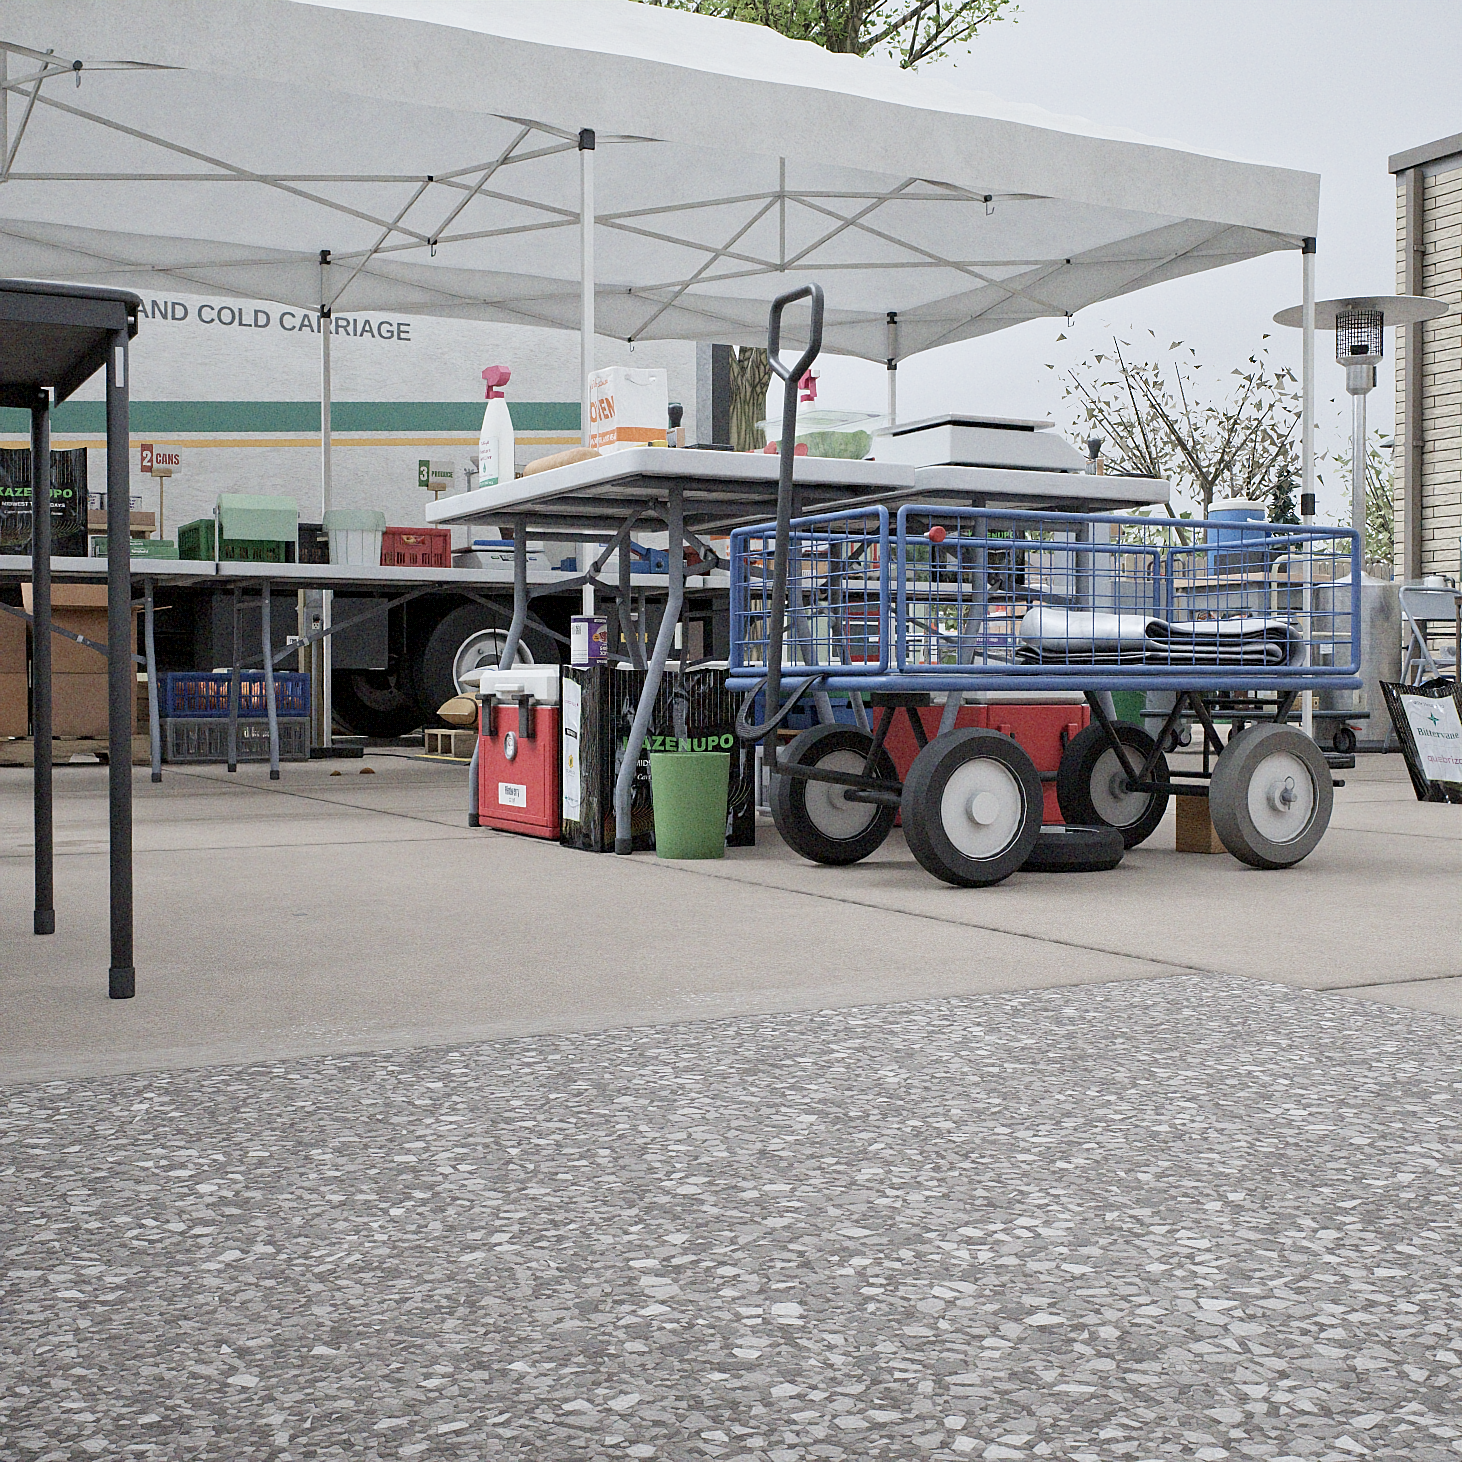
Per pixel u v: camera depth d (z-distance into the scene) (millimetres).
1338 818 4464
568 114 5765
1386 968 2083
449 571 6680
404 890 2903
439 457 9941
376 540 6695
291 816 4589
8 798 5362
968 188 8260
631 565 7284
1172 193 6882
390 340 9807
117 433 1882
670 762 3412
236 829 4168
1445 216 11477
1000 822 2950
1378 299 8866
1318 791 3245
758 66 7079
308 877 3105
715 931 2408
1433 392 11559
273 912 2620
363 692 11916
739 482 3617
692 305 9358
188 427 9333
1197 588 9759
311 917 2562
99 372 9133
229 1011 1817
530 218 8487
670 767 3413
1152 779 3621
